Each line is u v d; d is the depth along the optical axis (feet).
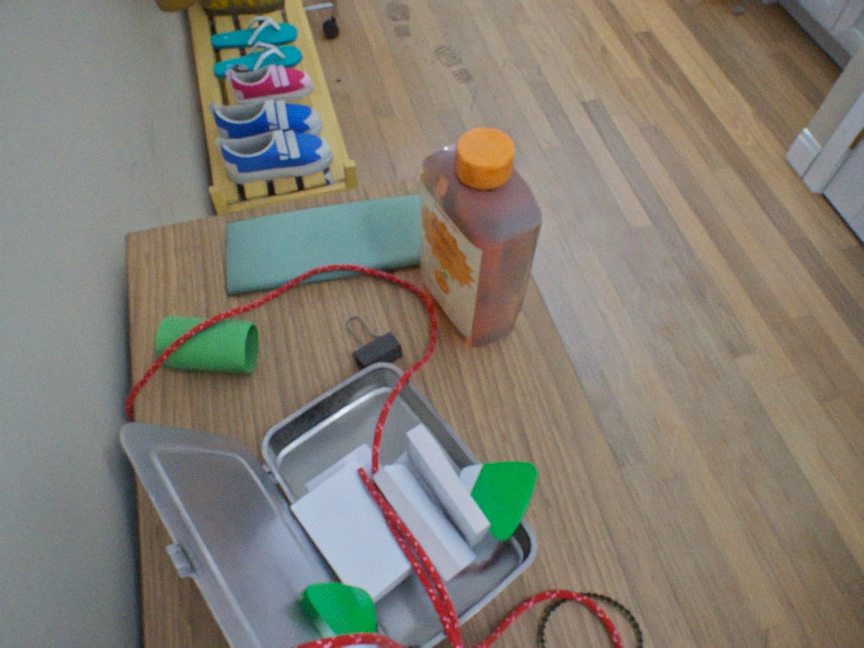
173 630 1.325
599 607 1.338
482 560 1.402
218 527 1.064
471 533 1.284
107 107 2.240
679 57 6.404
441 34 6.562
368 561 1.243
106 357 1.655
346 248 1.806
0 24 1.461
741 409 4.405
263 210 1.924
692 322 4.770
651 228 5.241
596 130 5.841
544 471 1.510
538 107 5.996
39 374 1.257
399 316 1.732
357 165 5.582
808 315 4.813
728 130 5.858
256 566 1.066
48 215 1.486
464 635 1.326
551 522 1.448
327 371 1.643
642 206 5.365
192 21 5.092
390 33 6.563
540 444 1.545
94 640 1.231
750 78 6.245
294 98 4.591
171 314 1.728
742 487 4.119
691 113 5.973
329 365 1.652
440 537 1.243
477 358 1.667
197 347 1.537
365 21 6.665
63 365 1.379
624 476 4.149
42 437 1.209
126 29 2.885
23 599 1.022
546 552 1.414
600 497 1.479
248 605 0.974
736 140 5.790
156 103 3.212
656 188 5.473
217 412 1.581
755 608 3.743
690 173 5.570
